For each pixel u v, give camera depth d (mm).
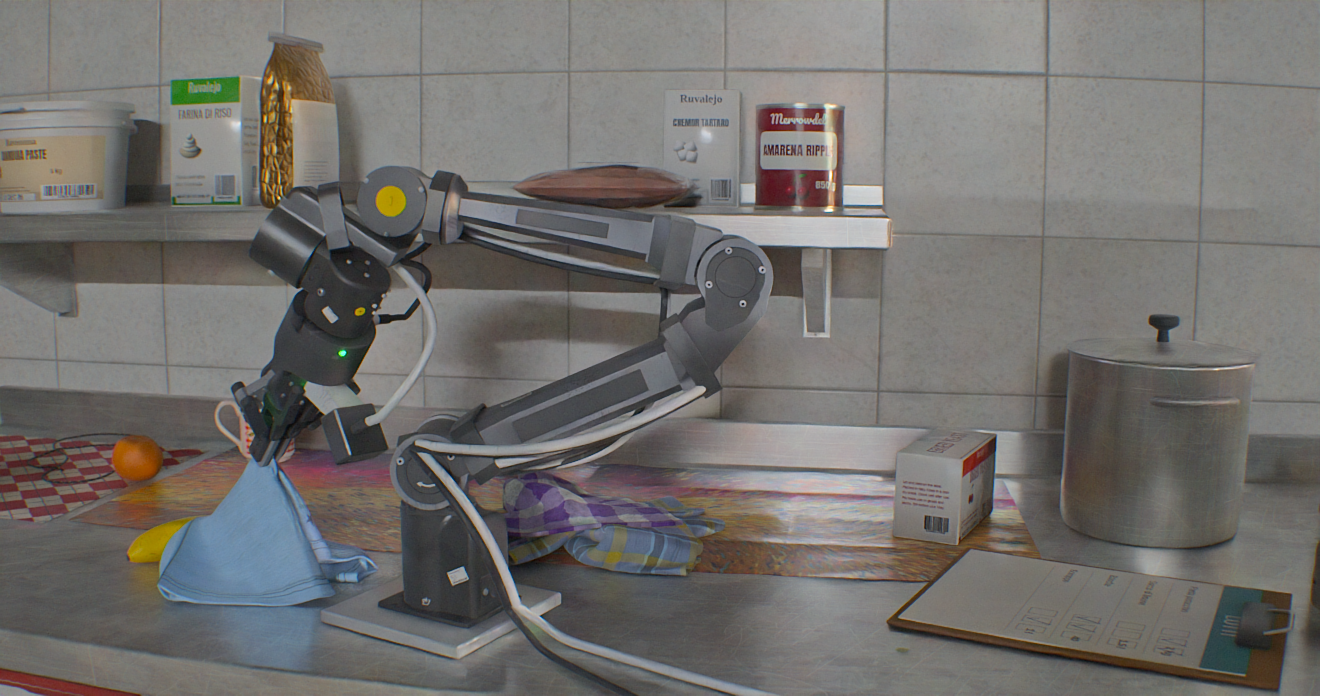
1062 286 1452
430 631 917
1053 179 1436
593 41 1496
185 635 912
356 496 1346
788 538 1211
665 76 1489
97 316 1651
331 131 1421
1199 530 1154
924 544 1187
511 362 1567
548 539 1137
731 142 1407
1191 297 1429
